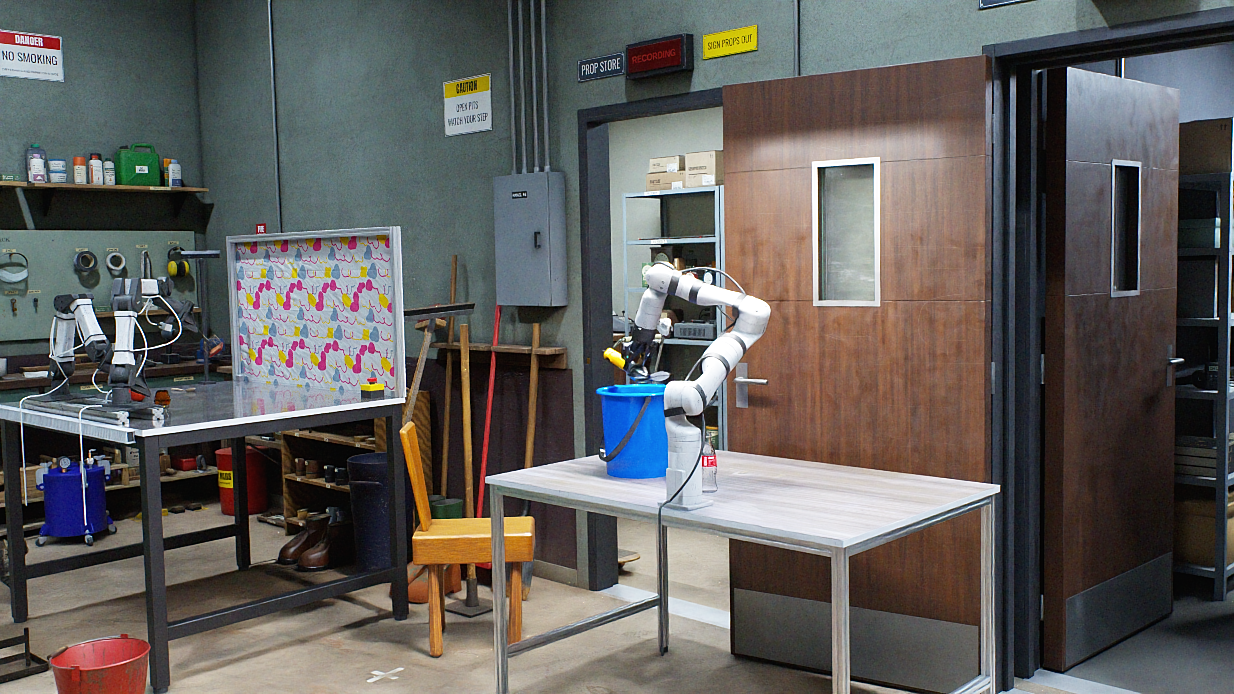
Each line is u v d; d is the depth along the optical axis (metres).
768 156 3.939
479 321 5.470
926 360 3.684
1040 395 3.909
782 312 3.953
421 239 5.752
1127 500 4.223
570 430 5.065
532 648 3.744
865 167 3.931
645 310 3.508
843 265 4.019
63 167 6.575
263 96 6.750
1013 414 3.733
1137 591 4.309
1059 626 3.926
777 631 4.052
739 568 4.120
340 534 5.566
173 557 5.802
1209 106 5.424
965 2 3.637
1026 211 3.779
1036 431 3.896
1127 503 4.224
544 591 5.054
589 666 4.105
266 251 5.276
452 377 5.642
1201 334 5.462
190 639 4.506
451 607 4.808
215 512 6.856
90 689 3.494
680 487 3.072
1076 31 3.399
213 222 7.296
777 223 3.939
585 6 4.828
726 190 4.038
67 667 3.661
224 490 6.749
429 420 5.746
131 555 5.109
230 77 7.013
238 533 5.491
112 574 5.503
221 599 5.043
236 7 6.903
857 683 3.888
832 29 3.987
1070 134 3.814
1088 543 4.022
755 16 4.214
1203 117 5.371
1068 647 3.947
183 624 3.984
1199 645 4.195
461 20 5.413
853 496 3.209
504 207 5.120
